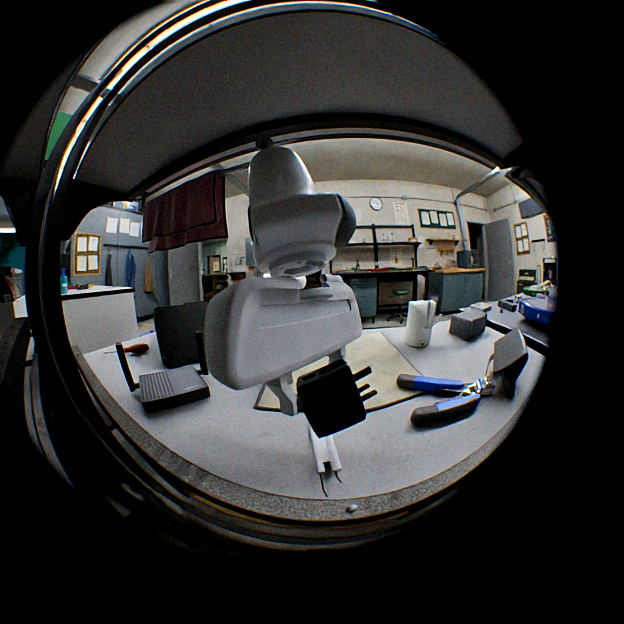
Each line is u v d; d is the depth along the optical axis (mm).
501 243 1209
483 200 1673
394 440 99
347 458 100
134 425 107
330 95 163
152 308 3404
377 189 2949
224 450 127
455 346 228
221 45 67
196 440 136
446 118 94
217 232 357
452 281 1967
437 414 89
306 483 77
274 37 60
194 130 239
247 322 106
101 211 2100
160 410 176
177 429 148
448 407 85
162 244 425
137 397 189
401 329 441
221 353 93
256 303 115
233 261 4058
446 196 2292
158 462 69
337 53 74
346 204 245
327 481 74
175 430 145
